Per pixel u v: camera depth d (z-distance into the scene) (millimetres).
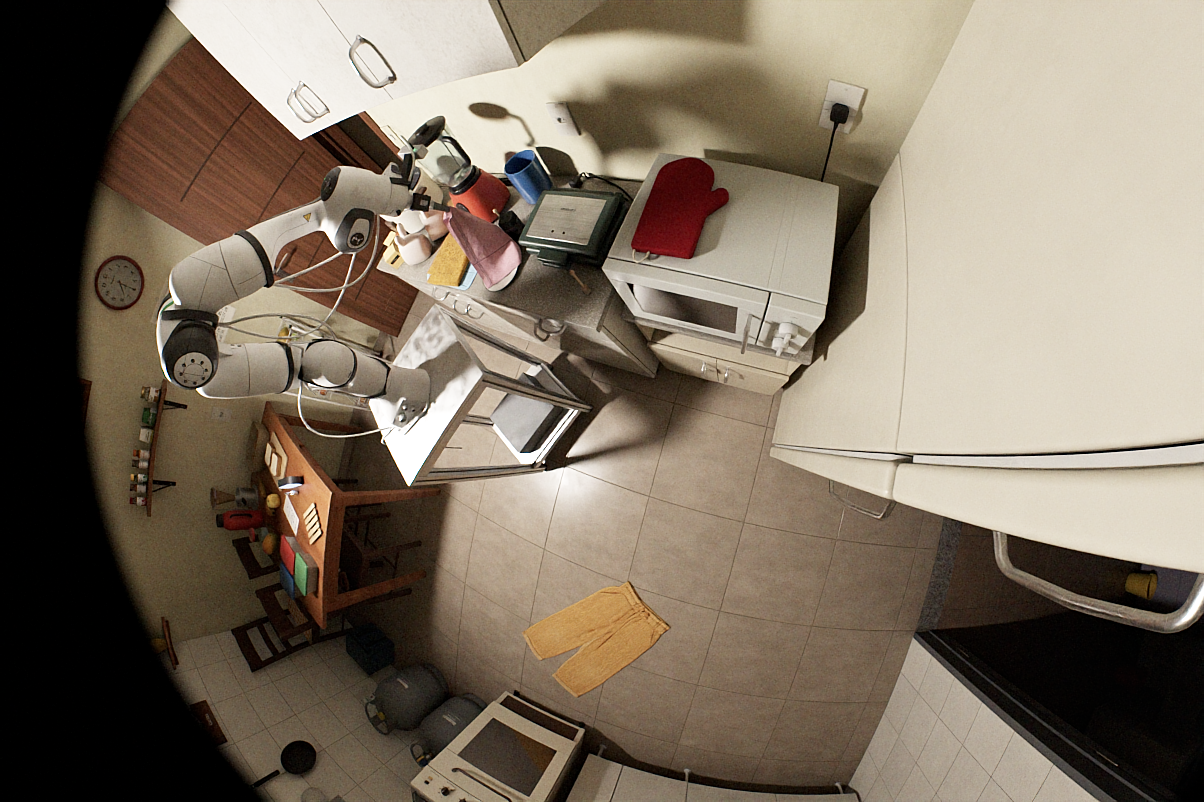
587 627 1185
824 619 1216
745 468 1473
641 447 1503
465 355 766
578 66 569
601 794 592
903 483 323
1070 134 140
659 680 1103
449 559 1251
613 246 617
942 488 251
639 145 804
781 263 602
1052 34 131
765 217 637
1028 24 156
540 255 775
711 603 1257
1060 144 152
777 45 468
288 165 641
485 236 753
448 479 800
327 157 844
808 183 671
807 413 918
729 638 1194
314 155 765
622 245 618
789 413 1214
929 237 388
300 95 265
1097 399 117
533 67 570
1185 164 55
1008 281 221
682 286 591
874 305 571
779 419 1427
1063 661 905
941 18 318
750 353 1115
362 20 179
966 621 1140
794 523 1384
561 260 768
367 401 1396
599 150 844
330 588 582
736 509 1410
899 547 1321
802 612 1234
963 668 782
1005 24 189
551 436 1370
